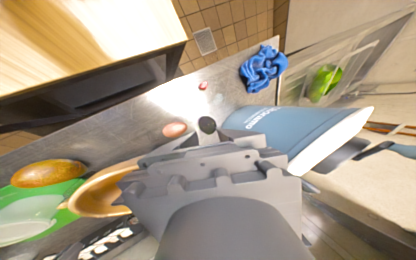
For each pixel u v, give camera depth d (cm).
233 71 26.5
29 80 15.6
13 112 61.3
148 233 49.4
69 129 18.9
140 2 15.8
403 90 64.5
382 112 57.5
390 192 33.1
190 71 90.8
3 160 17.5
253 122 24.8
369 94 67.0
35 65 15.0
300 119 17.8
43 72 15.7
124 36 17.1
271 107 27.0
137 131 24.8
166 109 24.7
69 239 38.0
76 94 53.8
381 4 57.3
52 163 17.8
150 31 18.0
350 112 14.7
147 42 18.6
